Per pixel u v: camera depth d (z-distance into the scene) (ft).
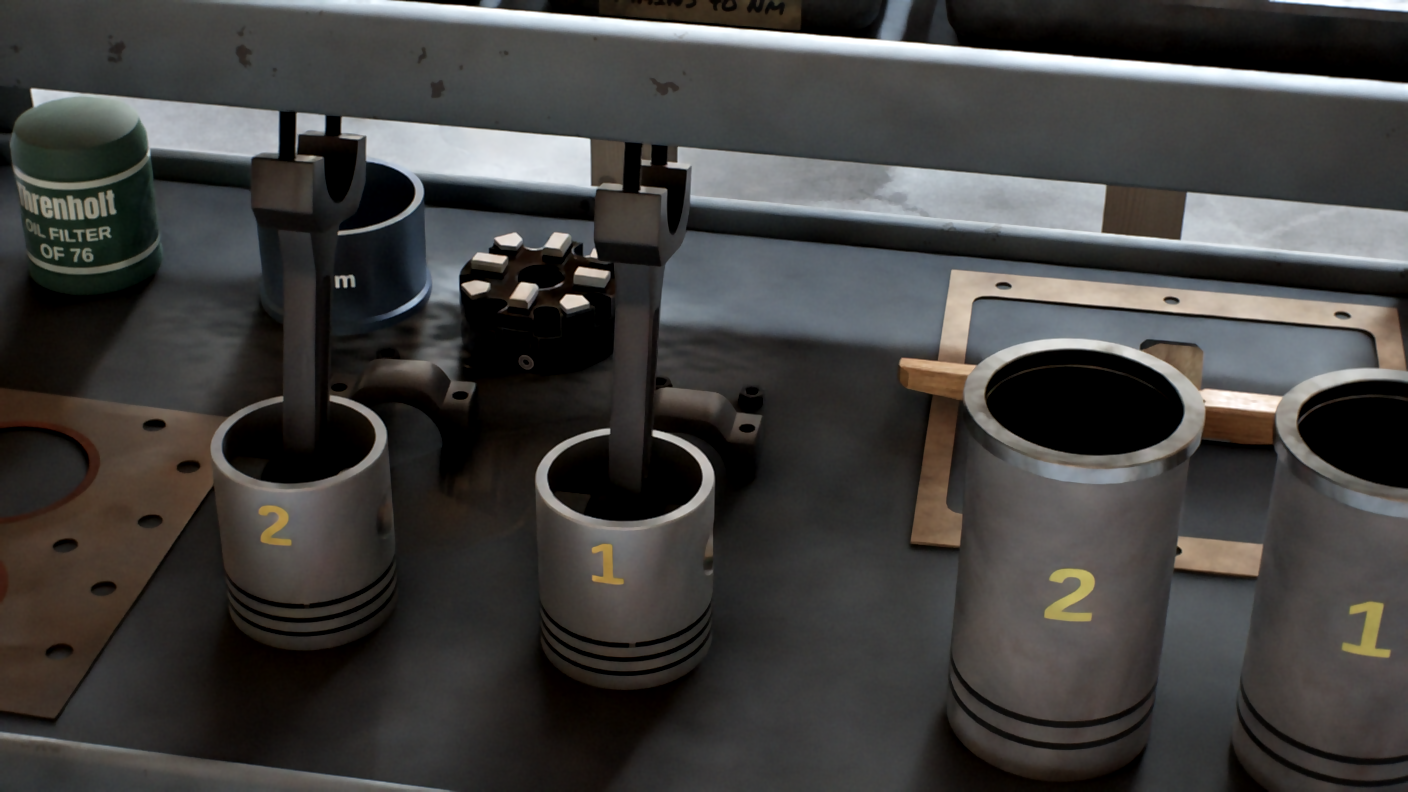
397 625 3.707
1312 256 4.584
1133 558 3.227
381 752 3.462
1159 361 3.333
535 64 2.668
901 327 4.462
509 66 2.675
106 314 4.476
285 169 3.396
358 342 4.401
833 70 2.608
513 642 3.675
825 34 2.741
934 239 4.693
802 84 2.624
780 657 3.650
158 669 3.614
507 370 4.325
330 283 3.588
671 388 4.077
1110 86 2.561
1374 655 3.206
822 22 2.724
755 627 3.711
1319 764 3.327
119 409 4.199
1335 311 4.511
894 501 3.995
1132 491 3.161
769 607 3.753
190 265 4.632
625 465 3.525
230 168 4.892
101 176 4.401
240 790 3.345
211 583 3.792
